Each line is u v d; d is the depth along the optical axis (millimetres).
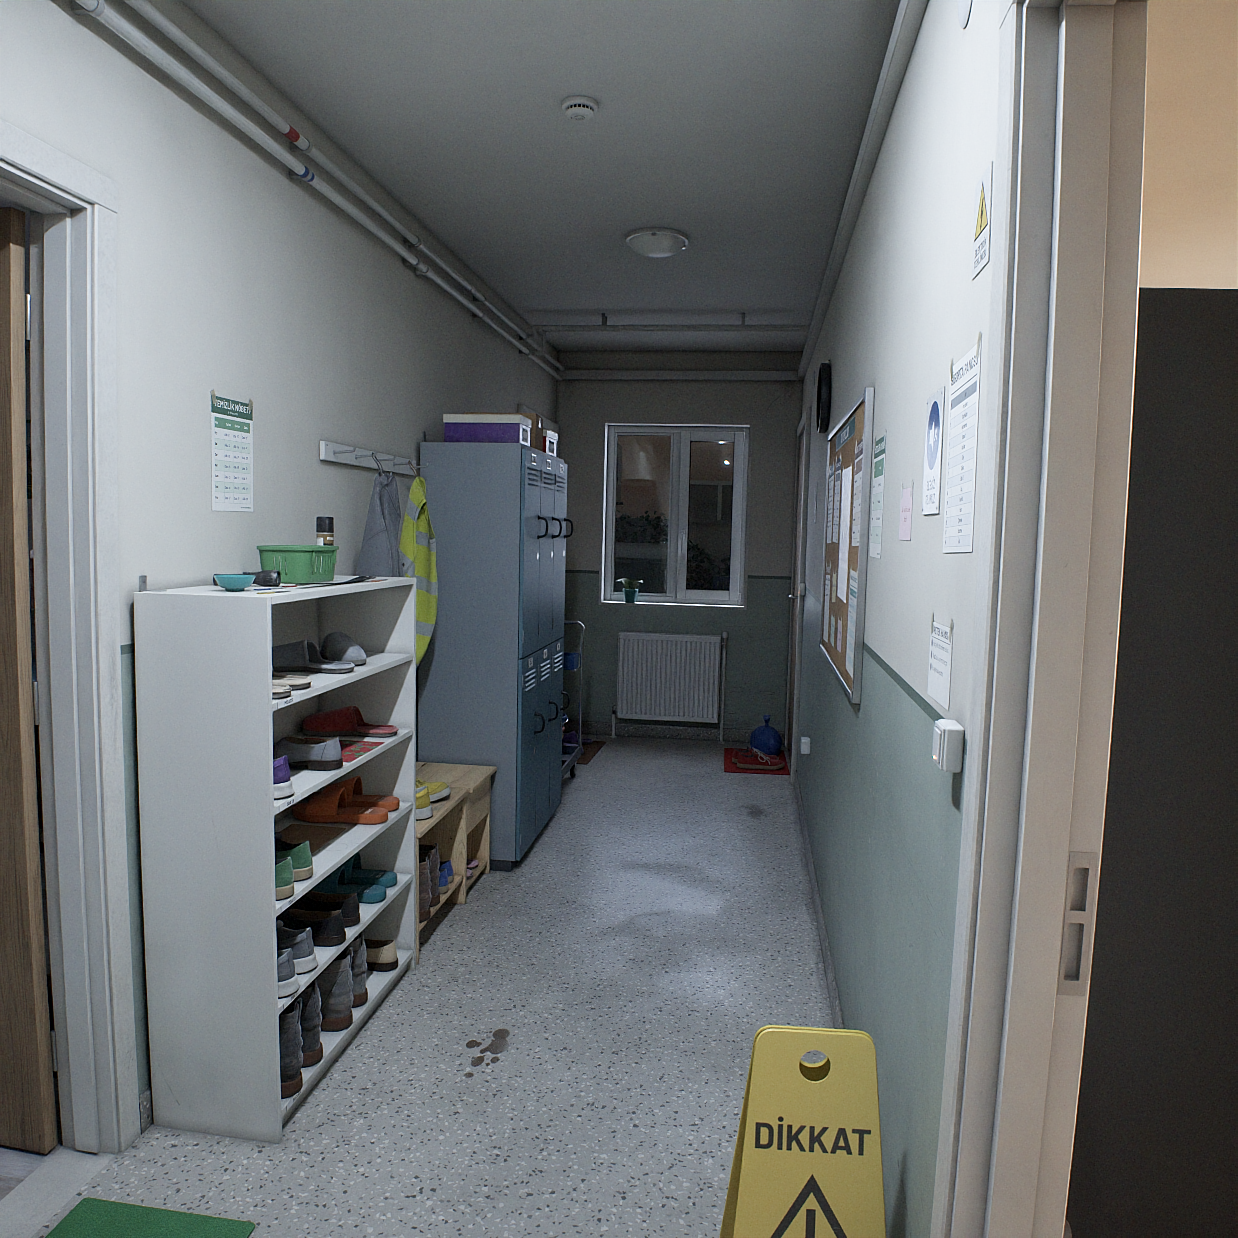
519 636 3961
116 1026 2108
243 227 2545
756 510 6582
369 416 3458
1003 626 1187
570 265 4493
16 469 1967
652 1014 2871
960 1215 1258
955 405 1485
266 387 2713
